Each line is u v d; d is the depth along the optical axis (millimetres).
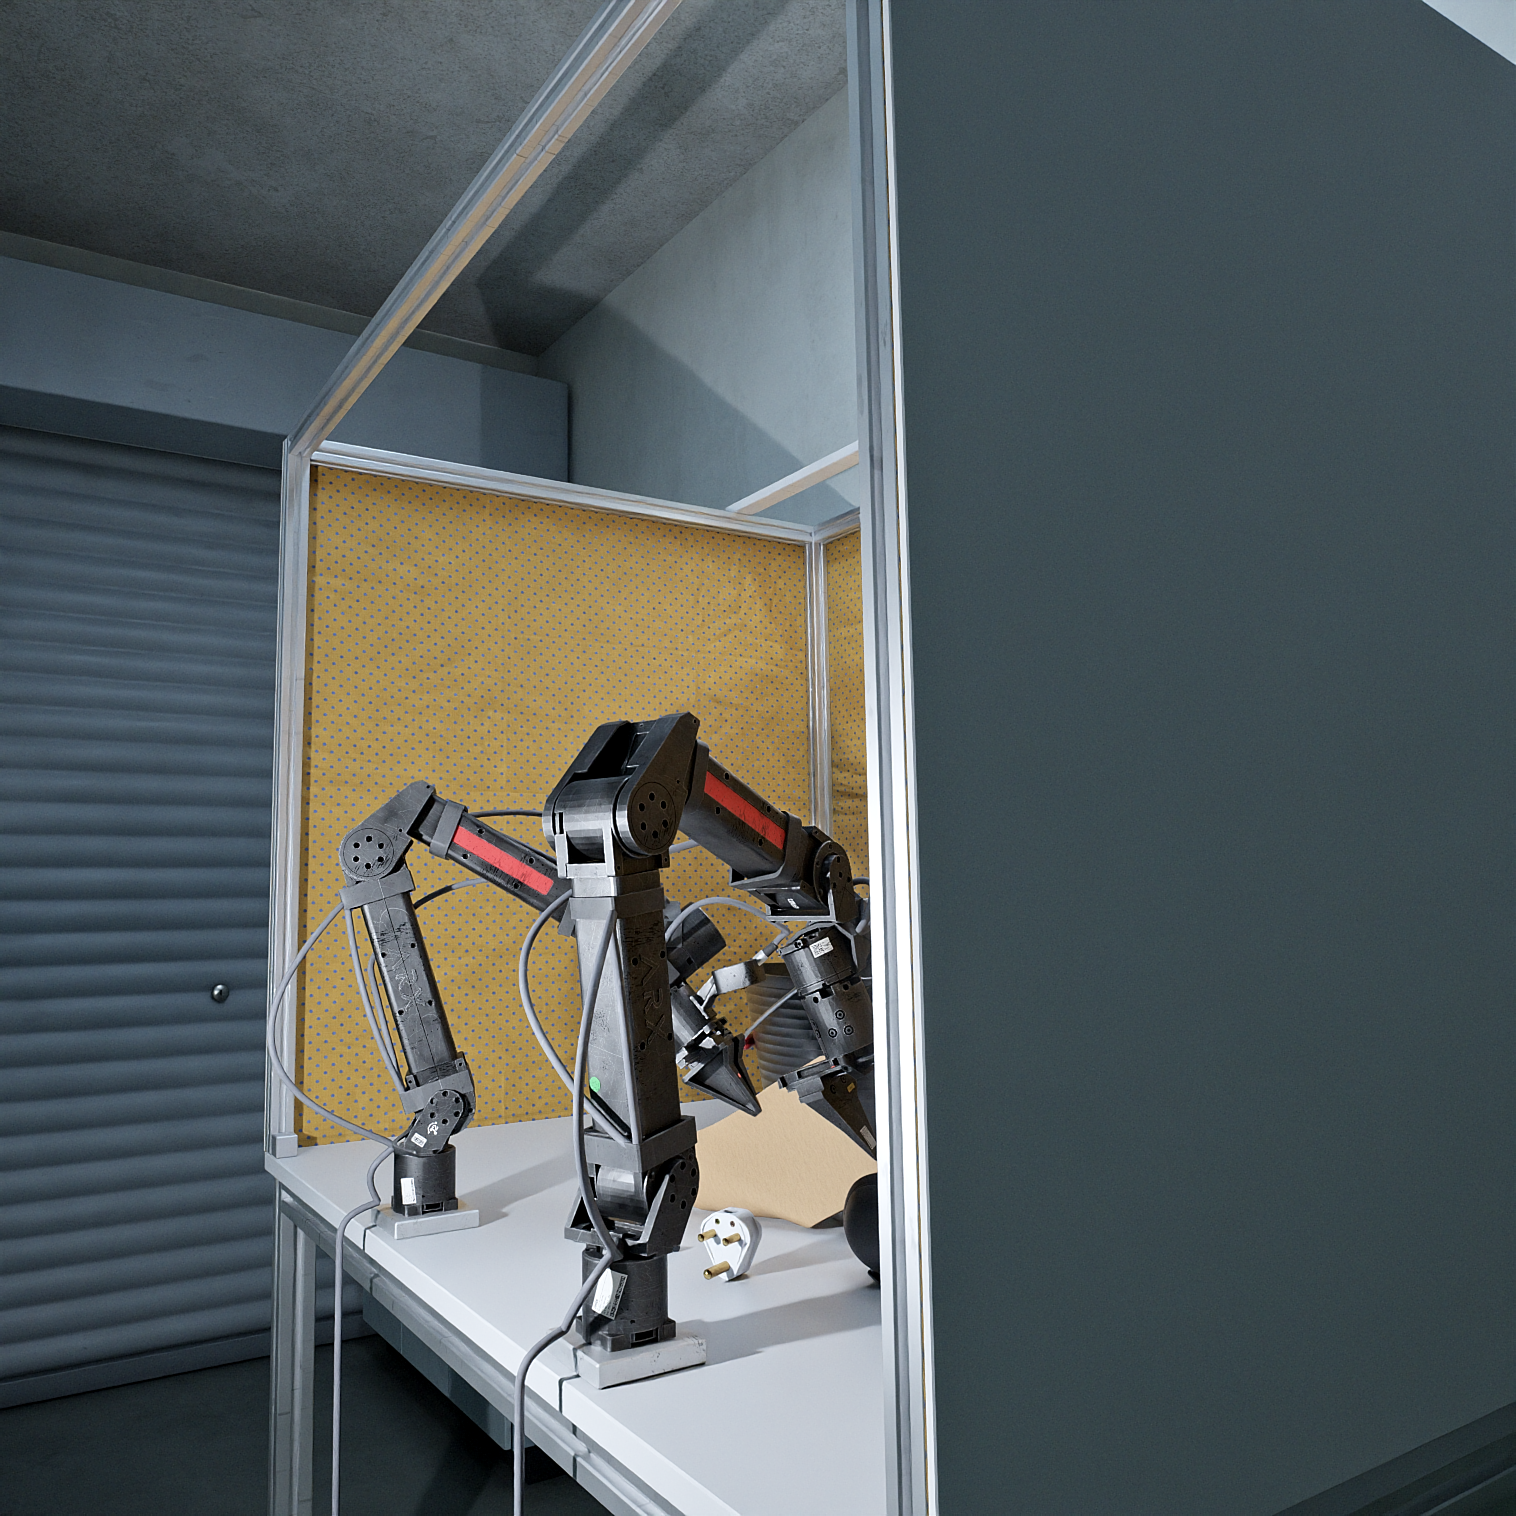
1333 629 752
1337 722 744
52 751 3003
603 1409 792
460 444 3297
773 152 2711
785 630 2170
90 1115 2966
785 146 2672
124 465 3166
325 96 2504
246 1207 3145
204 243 3057
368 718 1763
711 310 2899
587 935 900
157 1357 2973
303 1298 1584
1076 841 613
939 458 591
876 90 611
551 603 1935
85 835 3033
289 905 1654
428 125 2607
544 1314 976
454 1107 1235
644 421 3150
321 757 1722
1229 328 727
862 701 2093
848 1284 1039
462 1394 2564
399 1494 2380
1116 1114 609
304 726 1714
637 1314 857
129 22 2277
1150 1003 630
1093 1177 596
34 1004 2933
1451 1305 746
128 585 3141
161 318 2913
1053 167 658
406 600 1810
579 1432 837
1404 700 786
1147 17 717
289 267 3183
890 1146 564
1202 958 655
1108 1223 598
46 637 3024
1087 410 652
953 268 609
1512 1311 782
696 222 2979
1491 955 811
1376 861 751
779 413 2640
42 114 2539
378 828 1246
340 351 3143
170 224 2967
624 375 3256
